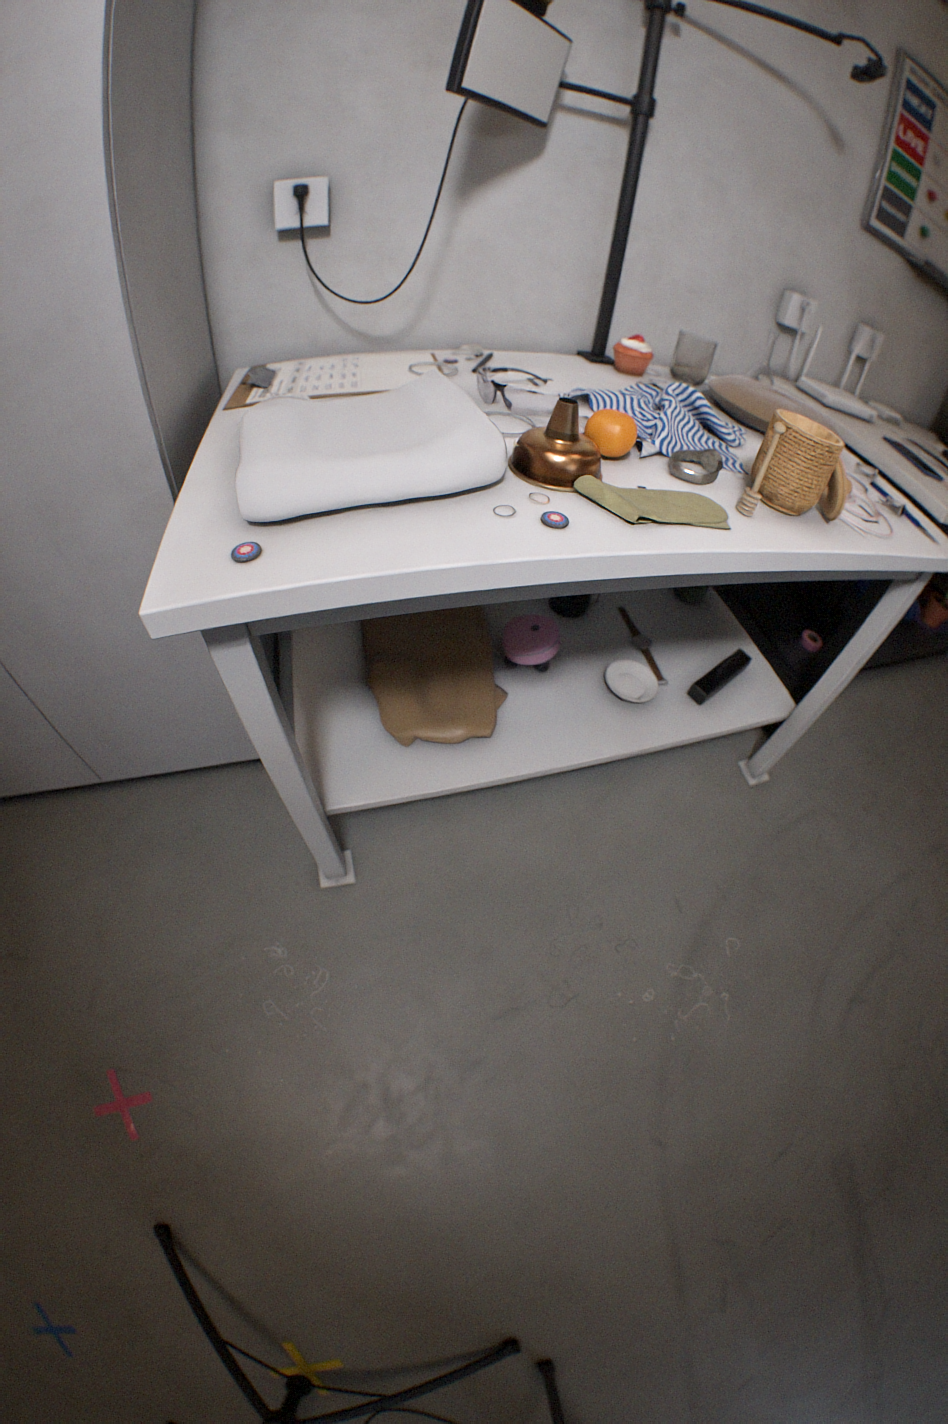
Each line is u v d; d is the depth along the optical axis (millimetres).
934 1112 592
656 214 629
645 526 435
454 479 412
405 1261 497
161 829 933
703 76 370
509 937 879
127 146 216
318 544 379
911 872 977
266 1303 402
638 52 343
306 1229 514
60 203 207
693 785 1107
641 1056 747
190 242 474
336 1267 474
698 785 1108
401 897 910
